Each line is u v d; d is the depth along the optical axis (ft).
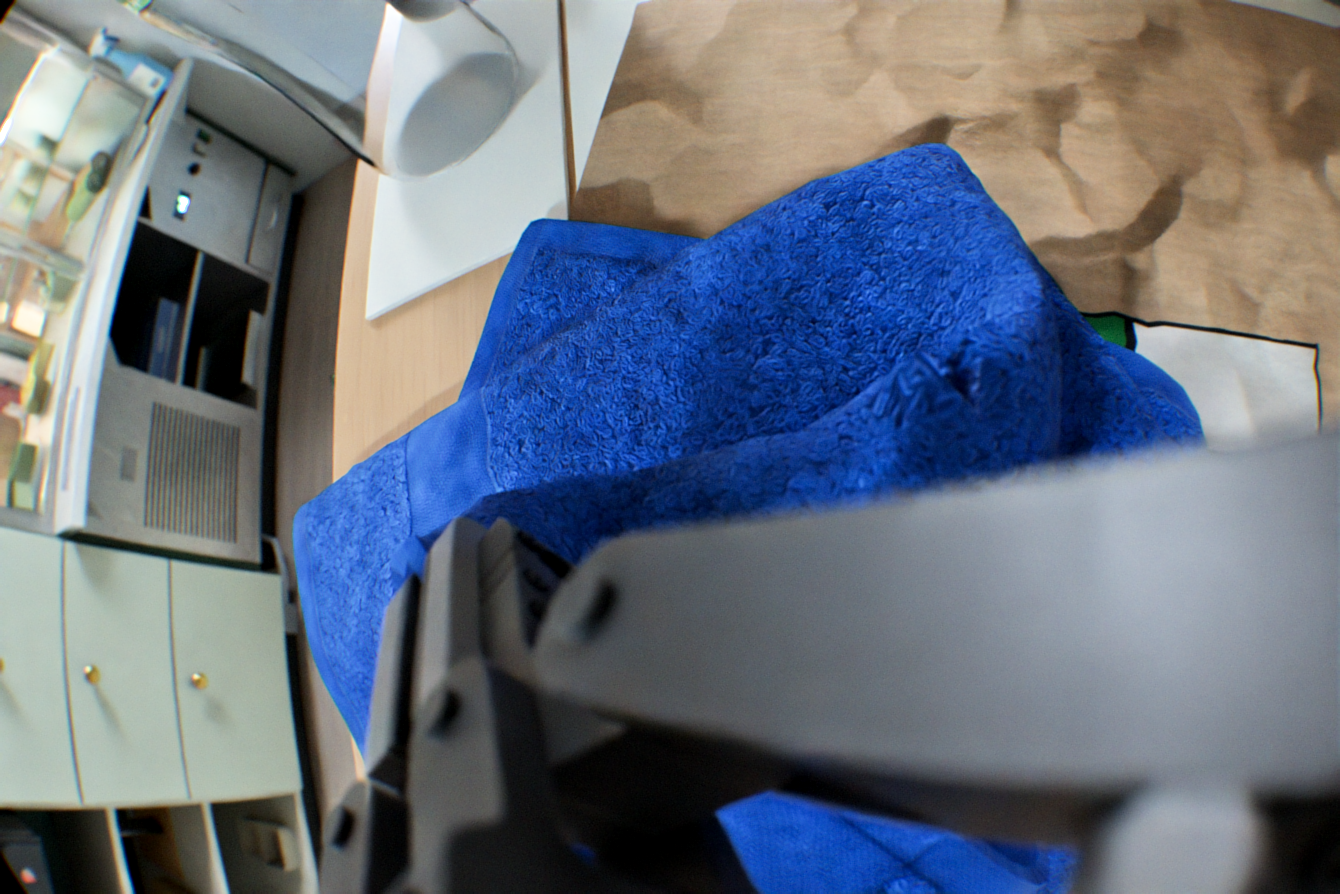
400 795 0.203
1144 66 0.446
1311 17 0.376
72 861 2.991
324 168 6.124
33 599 2.656
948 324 0.387
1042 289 0.334
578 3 0.733
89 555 3.135
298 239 6.088
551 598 0.246
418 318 0.712
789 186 0.554
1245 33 0.406
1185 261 0.411
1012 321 0.320
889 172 0.447
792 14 0.597
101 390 3.711
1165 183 0.426
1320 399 0.348
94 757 2.712
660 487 0.381
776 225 0.481
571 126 0.688
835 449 0.344
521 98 0.723
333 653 0.590
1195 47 0.427
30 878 1.866
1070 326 0.404
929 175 0.429
